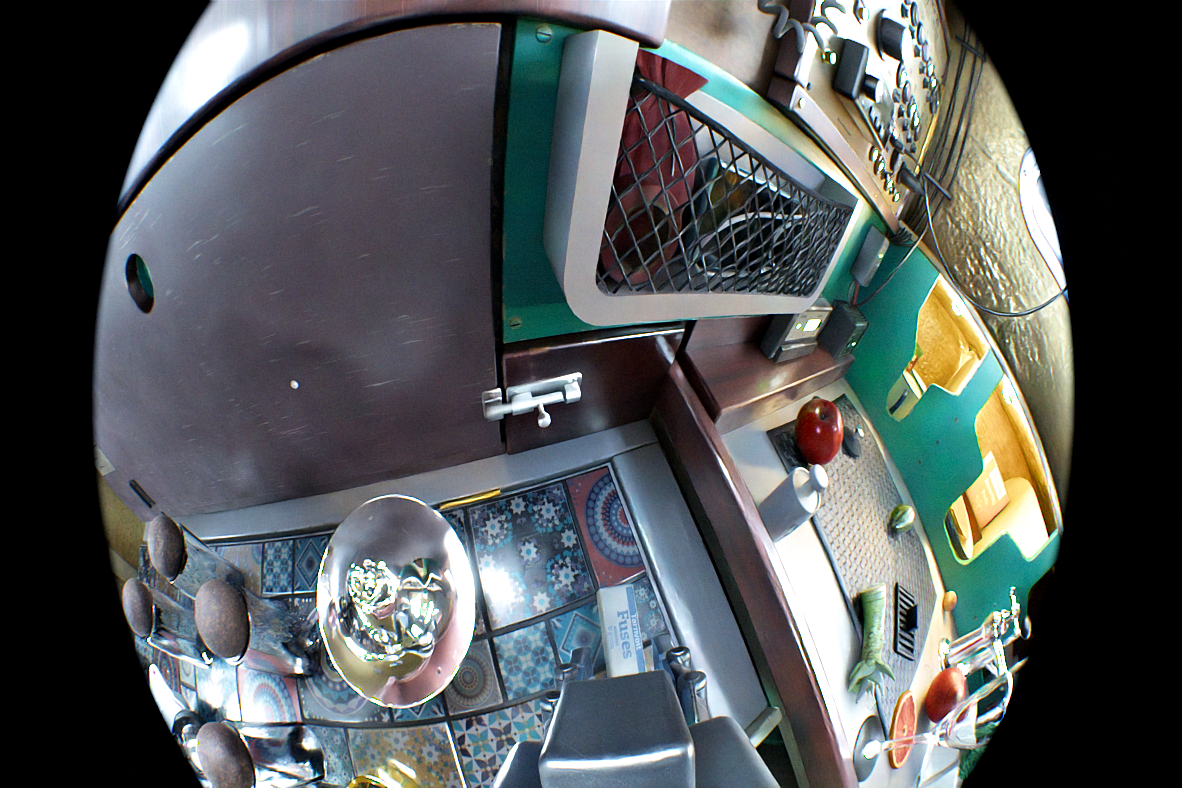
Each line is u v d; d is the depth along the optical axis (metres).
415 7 0.055
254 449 0.143
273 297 0.100
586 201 0.117
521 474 0.283
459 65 0.084
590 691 0.062
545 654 0.198
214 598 0.056
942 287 0.274
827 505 0.272
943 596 0.194
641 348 0.257
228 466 0.133
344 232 0.106
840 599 0.210
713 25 0.103
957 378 0.307
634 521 0.282
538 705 0.174
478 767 0.136
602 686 0.064
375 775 0.095
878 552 0.241
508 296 0.186
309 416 0.158
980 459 0.163
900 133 0.154
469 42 0.078
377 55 0.064
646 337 0.250
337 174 0.087
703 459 0.266
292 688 0.112
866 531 0.258
